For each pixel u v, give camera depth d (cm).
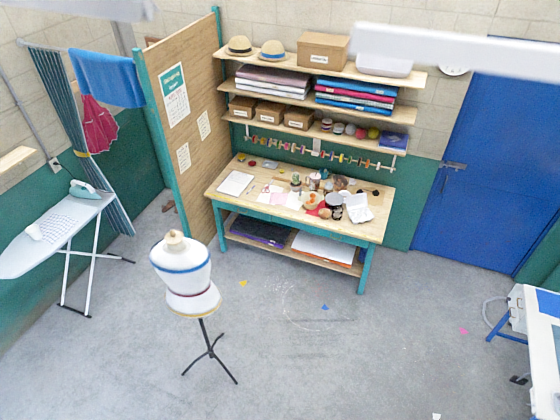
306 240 335.0
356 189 315.7
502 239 323.0
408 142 280.1
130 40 318.6
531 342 219.9
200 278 192.2
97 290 334.4
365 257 322.4
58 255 316.5
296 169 336.5
